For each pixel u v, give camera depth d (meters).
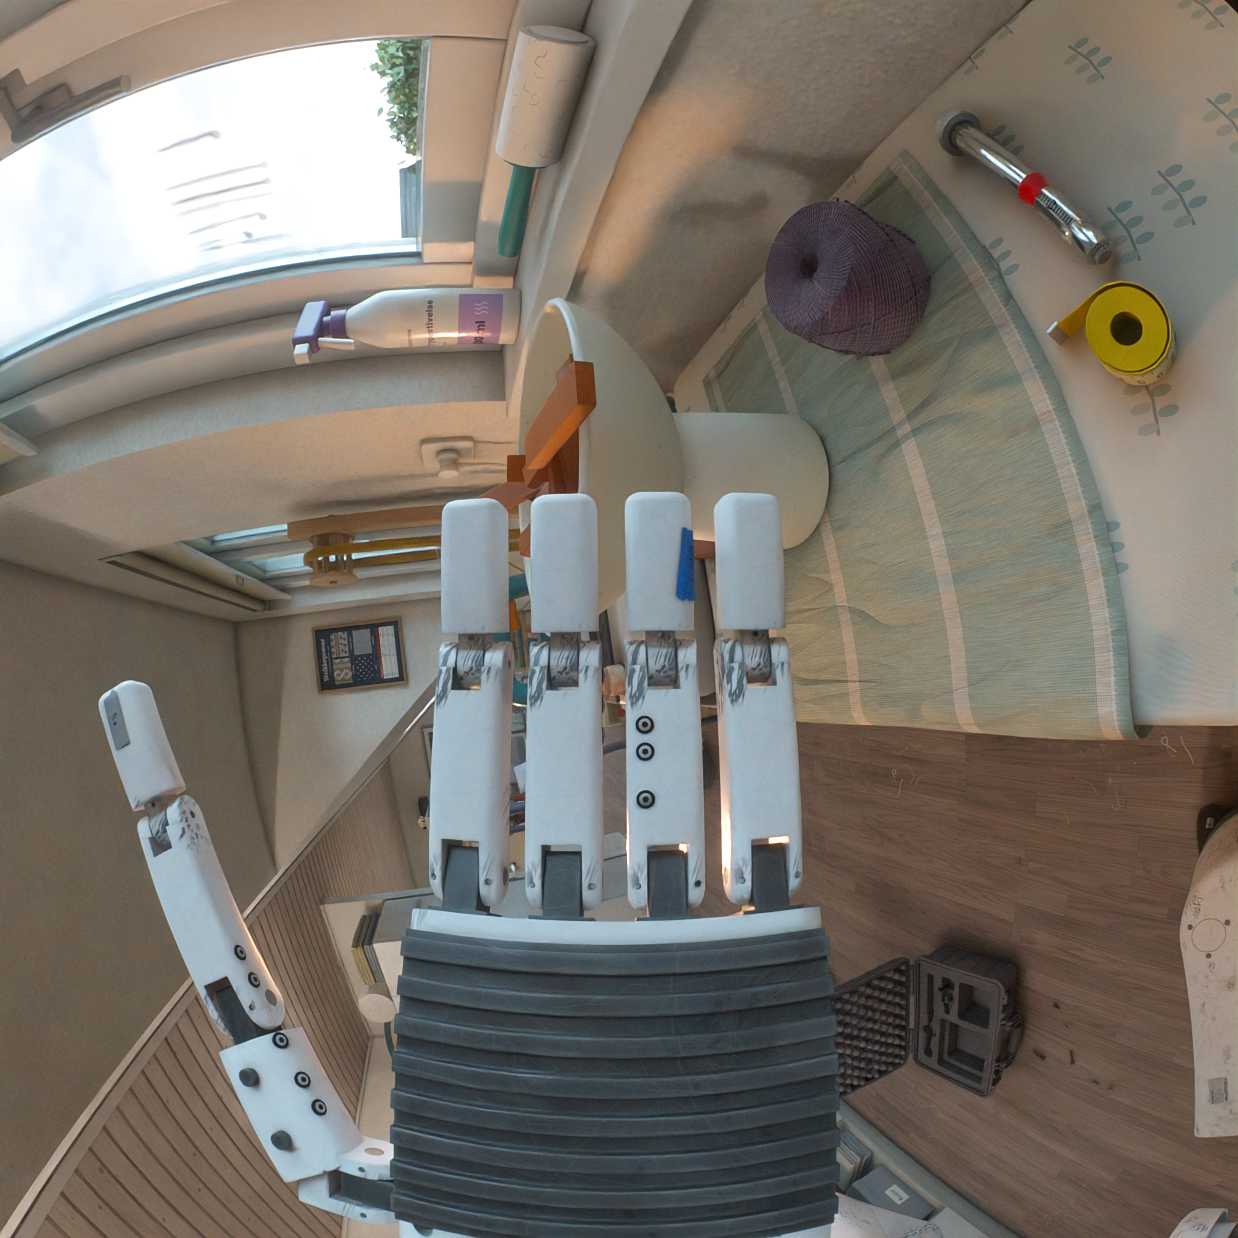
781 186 0.255
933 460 0.220
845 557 0.302
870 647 0.289
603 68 0.144
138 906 0.731
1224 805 0.331
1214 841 0.257
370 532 1.305
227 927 0.066
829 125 0.187
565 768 0.086
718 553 0.097
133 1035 0.490
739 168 0.240
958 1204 0.525
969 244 0.150
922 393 0.215
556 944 0.065
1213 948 0.178
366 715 1.880
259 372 0.469
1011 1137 0.525
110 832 0.718
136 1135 0.365
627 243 0.324
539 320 0.265
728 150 0.223
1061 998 0.583
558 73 0.155
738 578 0.092
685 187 0.262
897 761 1.212
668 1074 0.052
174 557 0.896
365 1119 1.654
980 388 0.178
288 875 2.170
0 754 0.410
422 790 6.171
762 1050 0.053
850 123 0.181
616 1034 0.056
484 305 0.400
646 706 0.089
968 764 0.971
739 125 0.199
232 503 0.657
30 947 0.328
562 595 0.093
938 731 1.067
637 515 0.092
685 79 0.163
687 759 0.086
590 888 0.079
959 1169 0.624
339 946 2.521
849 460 0.283
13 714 0.467
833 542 0.311
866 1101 1.141
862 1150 0.959
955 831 0.999
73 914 0.490
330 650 1.848
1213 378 0.064
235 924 0.069
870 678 0.290
